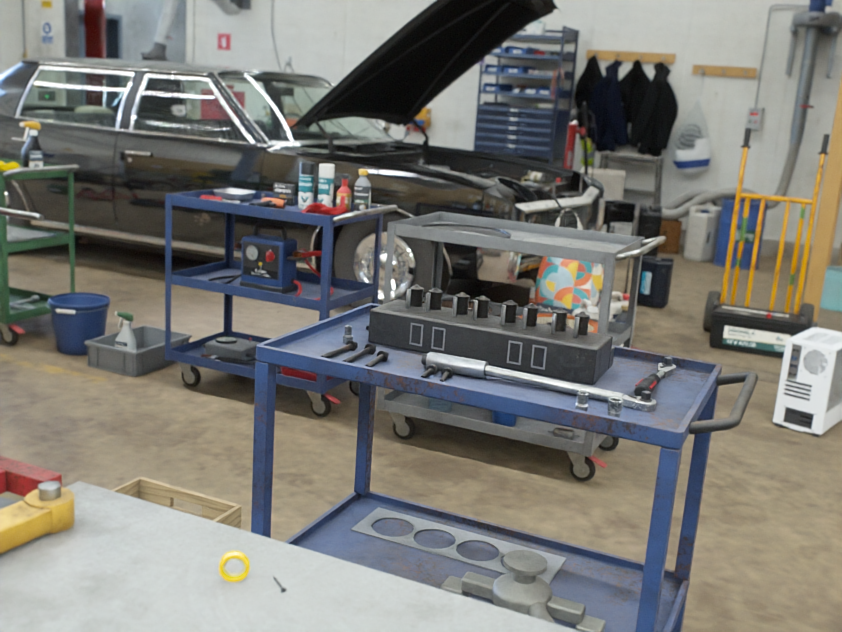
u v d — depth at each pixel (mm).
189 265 6789
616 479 3471
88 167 6040
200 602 1241
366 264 5454
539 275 5164
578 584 2097
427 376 1840
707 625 2531
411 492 3233
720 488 3456
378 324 2049
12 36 12369
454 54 6238
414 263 5304
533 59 9832
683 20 9142
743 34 8941
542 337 1916
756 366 5160
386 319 2038
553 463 3580
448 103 10319
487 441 3759
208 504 2625
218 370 4007
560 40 9432
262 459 1954
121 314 4303
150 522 1451
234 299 5850
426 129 10486
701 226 8494
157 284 6111
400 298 5385
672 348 5418
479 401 1716
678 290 7156
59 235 4830
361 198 3947
